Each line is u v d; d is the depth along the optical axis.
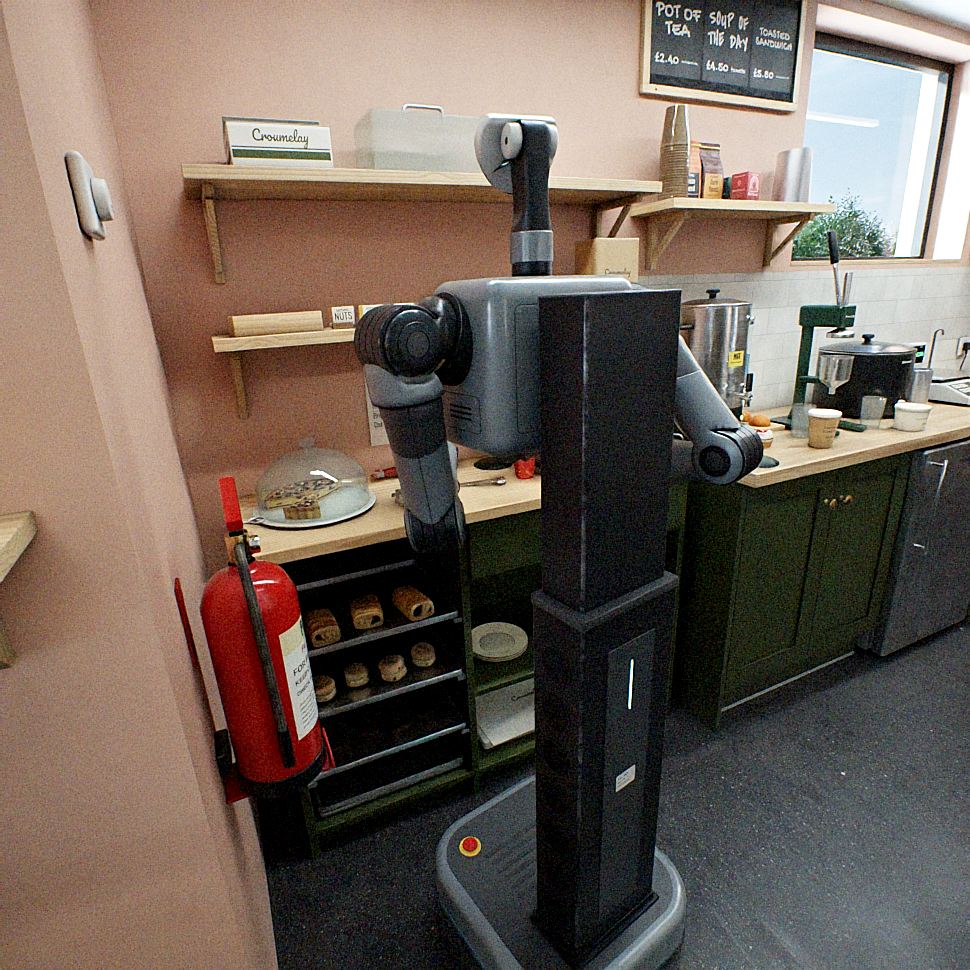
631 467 0.793
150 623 0.626
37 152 0.491
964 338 2.791
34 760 0.615
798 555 1.823
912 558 2.036
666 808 1.624
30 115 0.488
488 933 1.088
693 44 1.761
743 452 0.902
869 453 1.751
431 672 1.585
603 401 0.729
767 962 1.235
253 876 1.148
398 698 1.764
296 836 1.594
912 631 2.190
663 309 0.753
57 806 0.639
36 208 0.489
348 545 1.288
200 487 1.545
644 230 1.891
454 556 1.480
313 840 1.505
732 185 1.840
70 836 0.655
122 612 0.611
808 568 1.852
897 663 2.177
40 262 0.501
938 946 1.238
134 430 0.753
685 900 1.141
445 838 1.288
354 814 1.549
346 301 1.567
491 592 2.028
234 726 0.914
